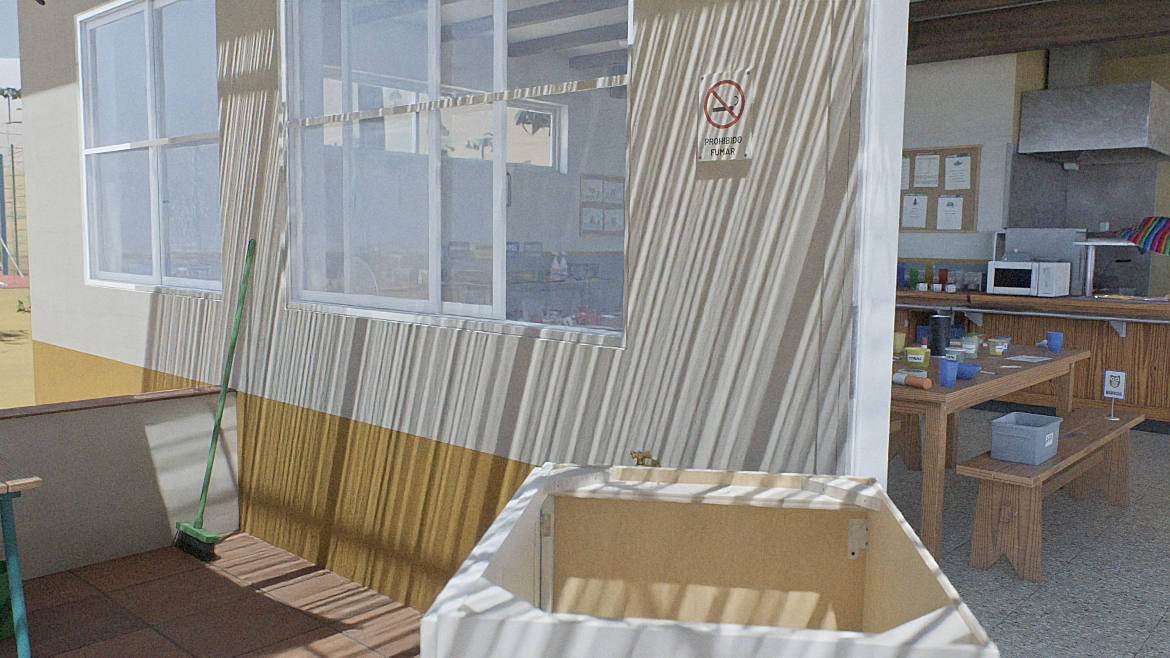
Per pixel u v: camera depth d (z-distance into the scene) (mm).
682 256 2359
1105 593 3461
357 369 3371
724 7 2228
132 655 2848
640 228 2445
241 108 3816
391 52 3148
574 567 1757
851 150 2021
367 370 3329
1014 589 3488
